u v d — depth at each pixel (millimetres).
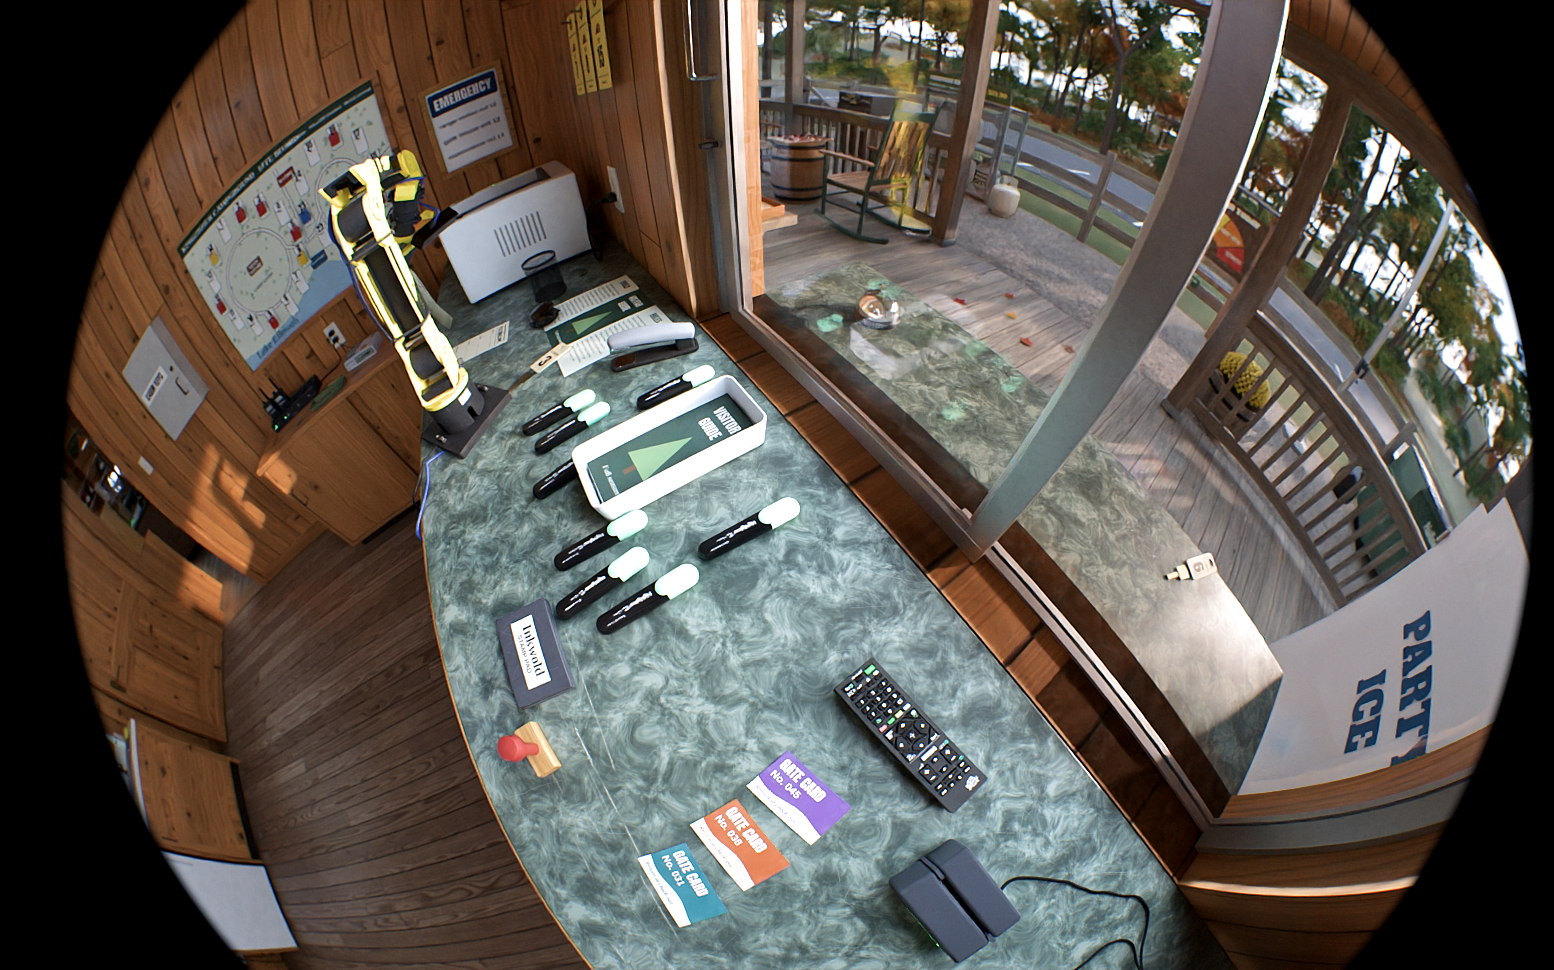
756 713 365
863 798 318
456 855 720
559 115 902
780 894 260
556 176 710
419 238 452
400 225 437
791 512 474
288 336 762
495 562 439
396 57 398
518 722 336
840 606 428
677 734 349
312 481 958
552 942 609
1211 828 217
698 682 380
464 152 889
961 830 292
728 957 214
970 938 194
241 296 467
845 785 325
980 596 433
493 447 541
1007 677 380
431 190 913
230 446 684
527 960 531
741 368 630
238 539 860
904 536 475
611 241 940
